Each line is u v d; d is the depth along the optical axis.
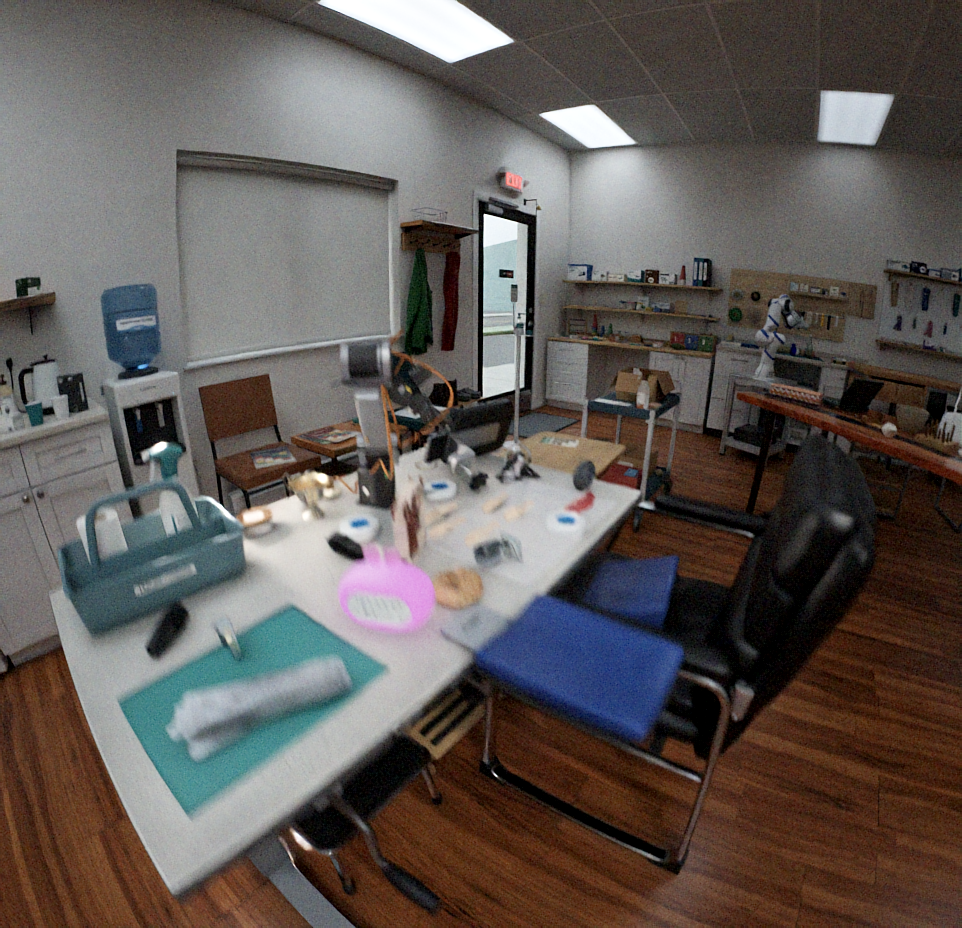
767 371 3.340
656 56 2.328
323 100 2.278
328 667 0.542
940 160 2.491
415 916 0.747
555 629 0.617
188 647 0.593
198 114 1.747
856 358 3.573
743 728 0.715
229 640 0.567
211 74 1.706
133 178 1.618
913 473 3.328
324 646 0.627
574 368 4.954
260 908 0.711
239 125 1.944
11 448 1.133
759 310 4.039
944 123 1.972
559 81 2.889
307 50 2.061
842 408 2.147
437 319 3.619
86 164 1.414
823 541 0.570
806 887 0.698
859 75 1.864
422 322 3.242
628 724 0.450
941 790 0.808
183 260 2.028
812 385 3.799
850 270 3.386
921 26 1.177
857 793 0.901
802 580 0.600
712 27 1.853
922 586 1.772
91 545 0.620
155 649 0.552
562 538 0.938
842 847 0.766
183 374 2.127
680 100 2.959
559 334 4.989
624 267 4.777
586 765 1.153
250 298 2.412
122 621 0.606
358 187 2.785
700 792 0.720
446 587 0.727
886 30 1.337
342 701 0.531
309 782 0.416
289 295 2.616
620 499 1.124
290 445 2.424
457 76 2.849
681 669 0.675
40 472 1.235
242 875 0.780
